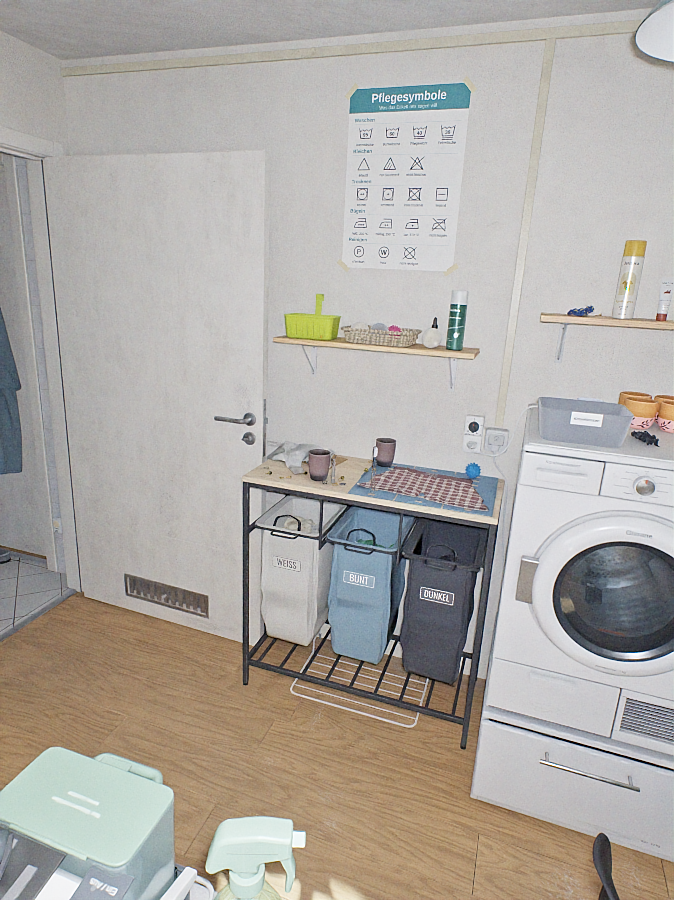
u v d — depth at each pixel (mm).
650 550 1431
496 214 1957
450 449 2221
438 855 1668
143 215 2204
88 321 2428
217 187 2065
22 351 2921
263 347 2163
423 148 1978
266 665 2257
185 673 2369
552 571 1511
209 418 2329
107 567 2759
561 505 1505
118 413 2495
